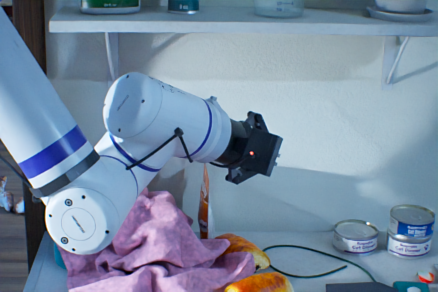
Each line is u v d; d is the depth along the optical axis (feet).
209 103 4.134
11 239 11.561
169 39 4.888
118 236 4.403
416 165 5.230
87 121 5.034
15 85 3.412
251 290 4.202
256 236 5.164
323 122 5.105
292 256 4.899
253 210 5.282
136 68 4.938
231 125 4.244
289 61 4.966
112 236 3.542
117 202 3.588
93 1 4.420
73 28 4.283
